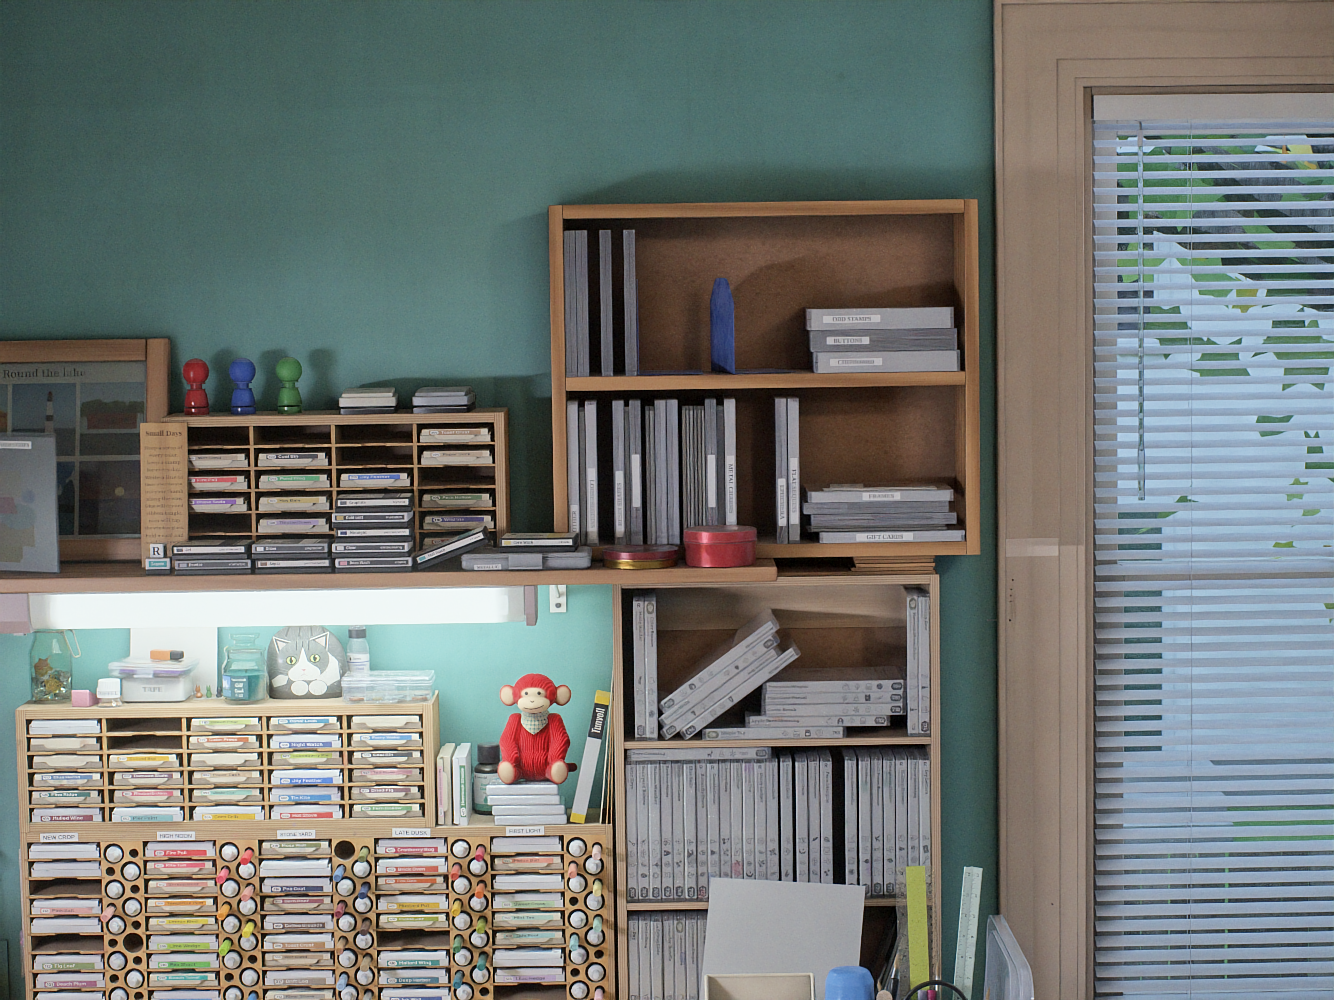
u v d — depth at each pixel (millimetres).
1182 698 4076
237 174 3997
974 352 3873
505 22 3981
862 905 3863
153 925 3952
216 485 3906
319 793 3934
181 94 3988
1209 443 4053
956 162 4001
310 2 3978
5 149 3993
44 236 4003
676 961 3943
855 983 3618
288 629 3977
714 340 3966
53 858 3938
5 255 4005
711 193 4003
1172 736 4101
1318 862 4102
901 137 3997
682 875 3939
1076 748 4059
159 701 3965
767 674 3910
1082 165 3991
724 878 3930
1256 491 4056
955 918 4092
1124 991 4112
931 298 4010
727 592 4043
